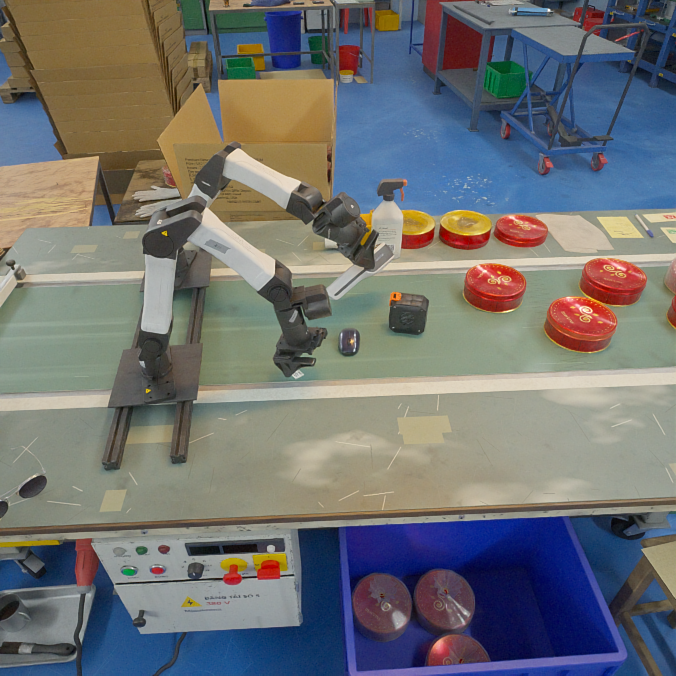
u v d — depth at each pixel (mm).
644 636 1583
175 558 1148
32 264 1744
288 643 1577
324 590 1694
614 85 5775
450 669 1169
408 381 1333
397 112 5172
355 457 1148
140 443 1183
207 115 2473
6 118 5149
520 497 1070
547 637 1568
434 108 5252
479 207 3660
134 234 1887
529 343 1432
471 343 1435
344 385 1313
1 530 1029
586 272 1580
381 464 1134
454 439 1183
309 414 1242
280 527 1077
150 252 1042
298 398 1281
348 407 1258
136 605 1261
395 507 1056
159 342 1197
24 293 1630
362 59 6717
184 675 1516
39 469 1133
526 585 1684
